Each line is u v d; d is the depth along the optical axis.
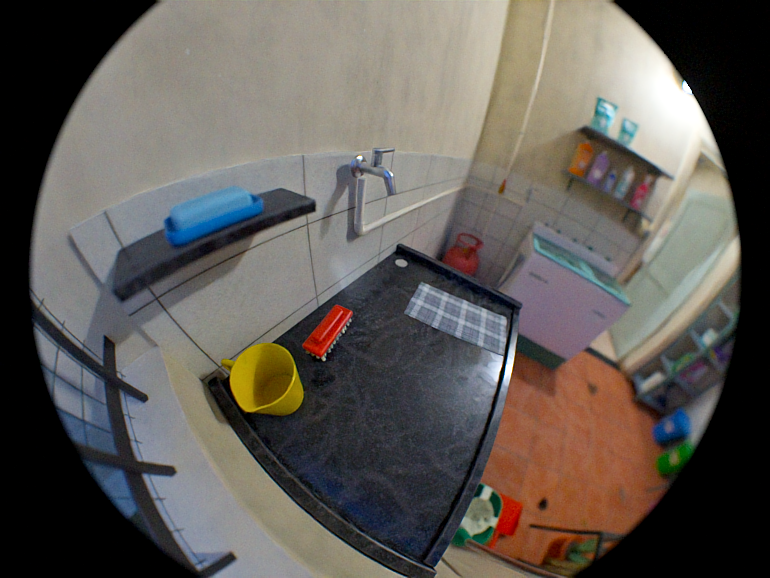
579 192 0.987
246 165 0.223
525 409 1.011
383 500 0.219
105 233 0.097
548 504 0.504
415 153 0.594
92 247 0.085
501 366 0.456
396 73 0.348
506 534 0.409
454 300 0.633
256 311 0.360
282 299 0.413
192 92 0.117
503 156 1.206
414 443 0.306
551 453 0.751
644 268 1.294
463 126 0.861
